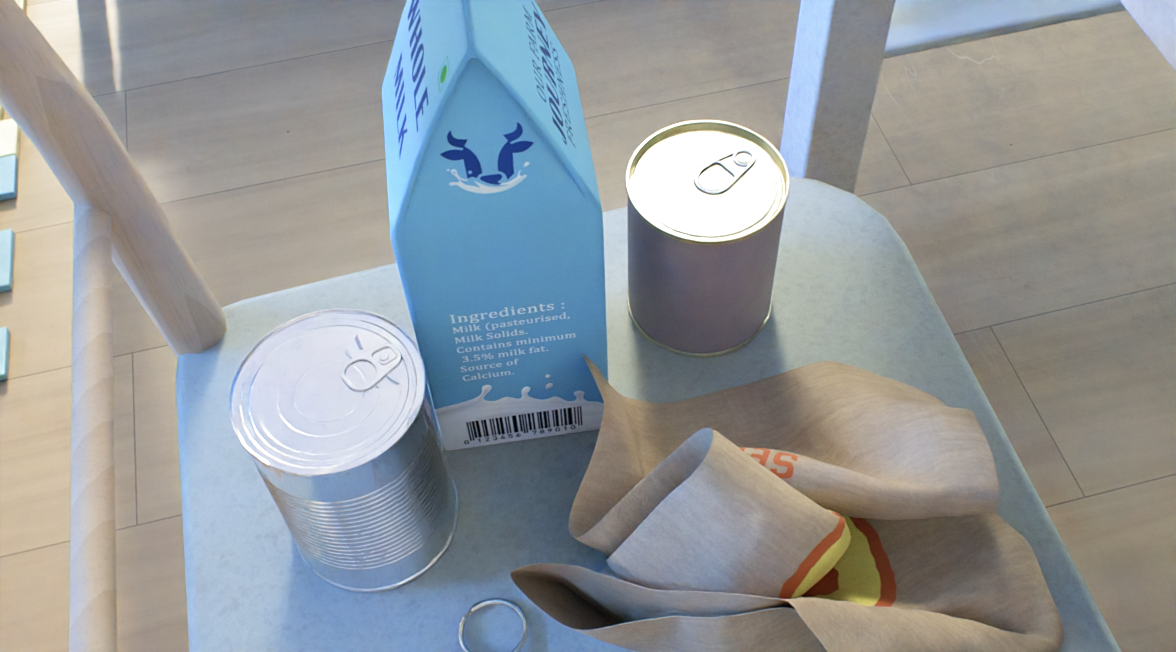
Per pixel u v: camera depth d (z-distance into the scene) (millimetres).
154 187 1289
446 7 400
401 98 441
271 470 447
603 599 485
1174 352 1127
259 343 475
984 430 567
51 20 1457
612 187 1270
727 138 563
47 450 1098
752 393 580
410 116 423
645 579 463
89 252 497
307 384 465
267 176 1294
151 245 542
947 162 1278
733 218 533
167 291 566
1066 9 1046
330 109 1352
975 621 478
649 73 1373
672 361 595
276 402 460
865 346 598
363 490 456
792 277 624
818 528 453
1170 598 985
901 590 507
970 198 1247
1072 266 1191
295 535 506
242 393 463
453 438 559
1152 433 1076
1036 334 1144
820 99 773
